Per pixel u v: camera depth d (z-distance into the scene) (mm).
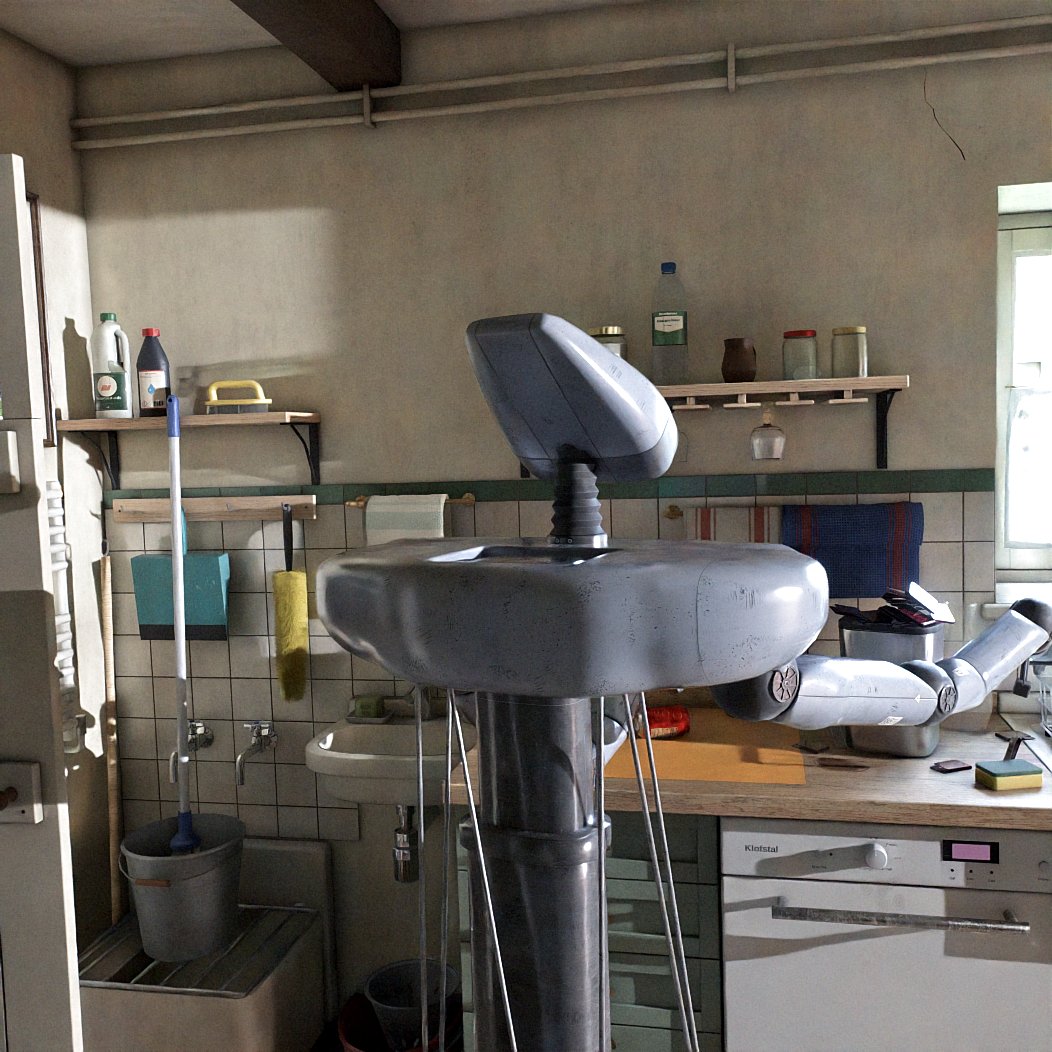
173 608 2648
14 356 1693
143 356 2571
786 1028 1892
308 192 2563
